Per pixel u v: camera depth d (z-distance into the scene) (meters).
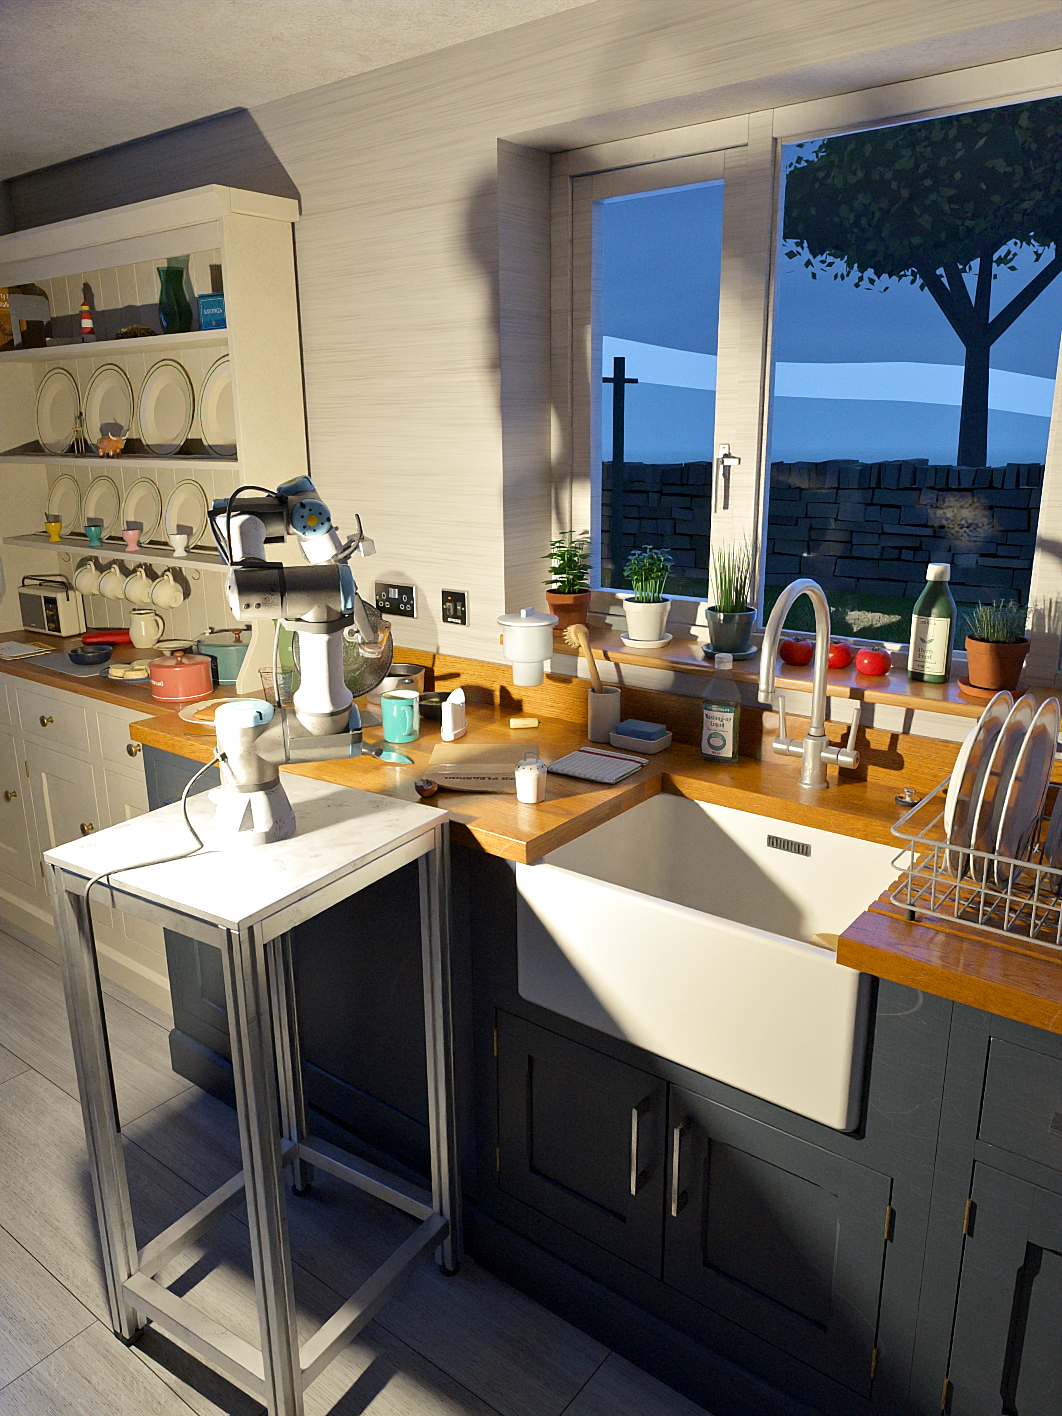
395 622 2.608
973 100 1.732
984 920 1.322
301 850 1.566
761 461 2.113
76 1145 2.314
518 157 2.169
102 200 2.982
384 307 2.400
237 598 1.453
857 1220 1.439
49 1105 2.451
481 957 1.804
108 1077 1.684
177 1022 2.548
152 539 3.140
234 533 1.577
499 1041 1.823
